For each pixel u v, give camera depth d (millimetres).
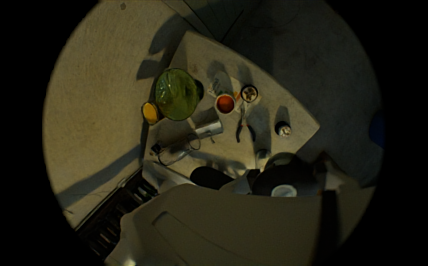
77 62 114
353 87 625
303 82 867
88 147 268
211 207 61
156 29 264
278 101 298
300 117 293
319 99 865
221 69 309
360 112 669
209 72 322
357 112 692
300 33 662
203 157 465
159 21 245
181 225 52
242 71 295
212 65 310
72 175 205
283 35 737
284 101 292
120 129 422
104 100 265
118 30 160
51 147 108
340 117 823
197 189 88
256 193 79
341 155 958
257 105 323
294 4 519
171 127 450
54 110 100
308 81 843
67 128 157
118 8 111
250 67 283
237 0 425
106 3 77
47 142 93
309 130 297
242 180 95
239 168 437
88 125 238
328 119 896
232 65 295
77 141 208
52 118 99
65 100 126
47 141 93
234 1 419
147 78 409
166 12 233
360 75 521
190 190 89
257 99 315
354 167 909
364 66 445
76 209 224
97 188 388
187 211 62
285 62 852
